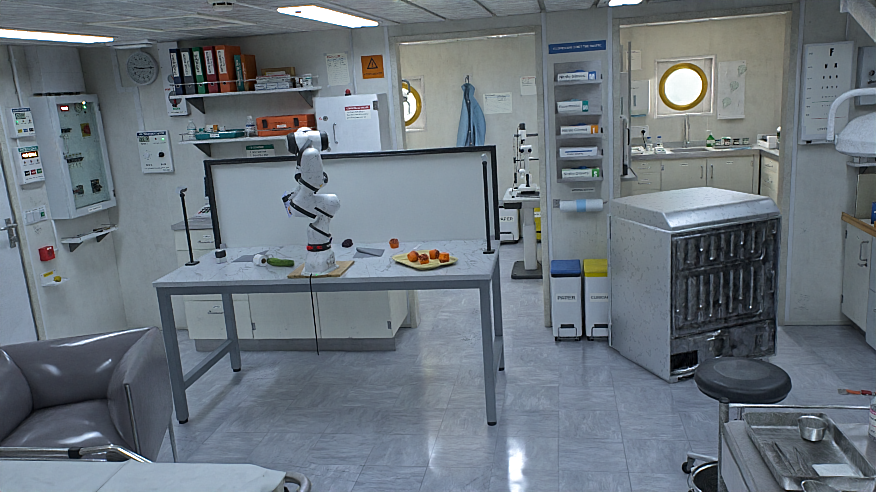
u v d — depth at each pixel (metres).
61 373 3.191
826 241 4.715
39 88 4.748
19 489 2.141
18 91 4.620
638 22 4.575
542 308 5.544
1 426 2.905
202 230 4.835
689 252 3.960
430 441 3.630
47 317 4.839
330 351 4.948
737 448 1.729
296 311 4.865
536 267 6.511
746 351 4.230
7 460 2.329
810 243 4.734
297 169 4.039
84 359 3.224
